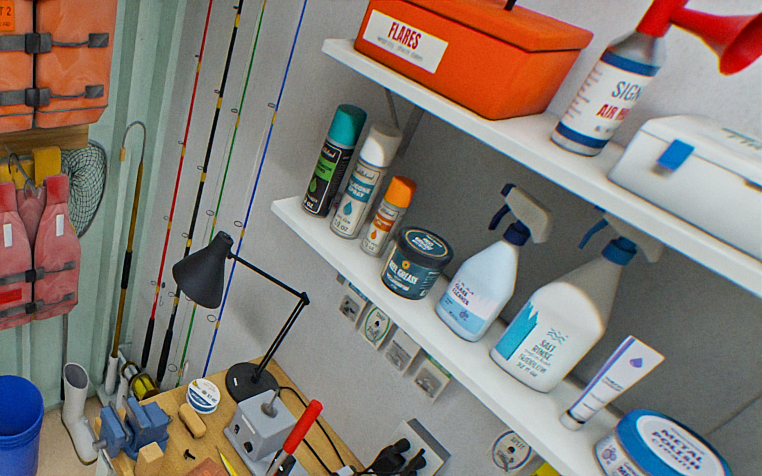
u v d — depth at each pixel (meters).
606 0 0.766
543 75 0.762
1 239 1.470
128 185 2.043
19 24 1.144
